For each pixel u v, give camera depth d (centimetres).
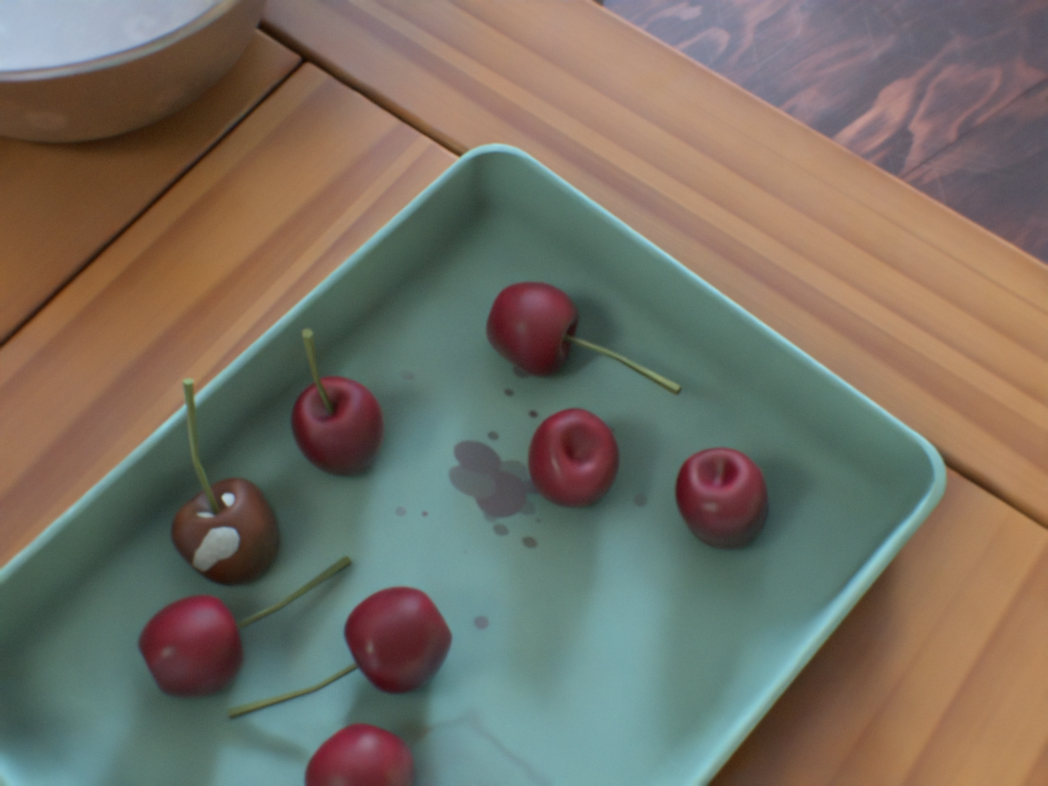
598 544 40.9
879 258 45.8
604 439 40.2
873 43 148.2
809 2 150.4
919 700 39.6
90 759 38.0
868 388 43.7
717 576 40.6
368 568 40.5
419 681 37.8
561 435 40.0
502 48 49.2
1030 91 145.9
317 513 41.2
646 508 41.4
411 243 43.4
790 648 39.1
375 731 36.5
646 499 41.6
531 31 49.5
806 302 45.0
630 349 43.7
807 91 145.4
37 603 38.9
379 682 37.6
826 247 45.9
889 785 38.5
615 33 49.6
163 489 40.4
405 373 43.2
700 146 47.5
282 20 49.5
